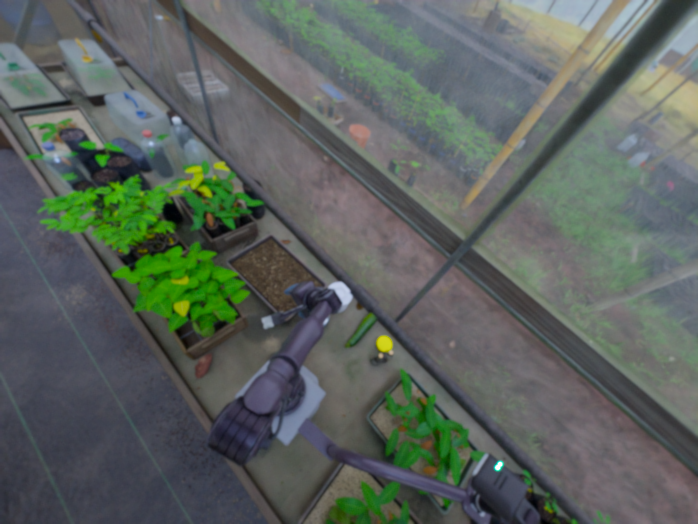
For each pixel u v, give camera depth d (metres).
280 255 1.163
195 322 0.841
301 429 0.732
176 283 0.816
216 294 0.858
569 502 0.310
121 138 1.246
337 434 0.900
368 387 1.006
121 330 1.585
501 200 0.545
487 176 2.655
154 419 1.406
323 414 0.920
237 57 1.052
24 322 1.491
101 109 1.428
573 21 14.349
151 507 1.237
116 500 1.222
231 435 0.328
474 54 6.196
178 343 0.843
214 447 0.329
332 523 0.711
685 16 0.208
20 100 1.267
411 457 0.822
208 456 1.380
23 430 1.267
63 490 1.199
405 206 0.856
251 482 0.754
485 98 4.626
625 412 0.749
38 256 1.690
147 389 1.466
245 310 1.046
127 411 1.396
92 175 0.998
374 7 5.960
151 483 1.278
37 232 1.767
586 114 0.318
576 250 3.178
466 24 7.322
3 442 1.231
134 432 1.360
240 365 0.941
